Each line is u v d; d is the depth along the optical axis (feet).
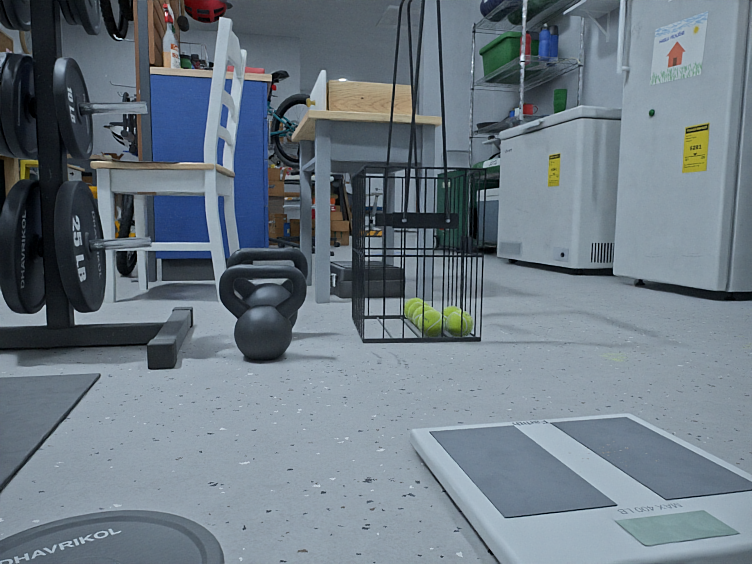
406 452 2.356
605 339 4.643
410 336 4.677
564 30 13.985
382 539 1.715
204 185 6.264
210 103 6.148
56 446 2.378
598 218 9.844
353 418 2.749
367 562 1.600
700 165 7.030
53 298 4.049
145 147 8.157
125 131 8.234
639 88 8.083
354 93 6.389
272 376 3.458
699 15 7.010
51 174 3.961
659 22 7.681
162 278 8.447
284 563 1.591
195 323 5.142
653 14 7.789
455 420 2.737
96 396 3.040
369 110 6.446
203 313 5.677
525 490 1.824
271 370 3.593
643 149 8.021
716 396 3.158
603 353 4.153
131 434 2.517
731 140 6.671
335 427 2.628
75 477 2.099
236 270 3.820
